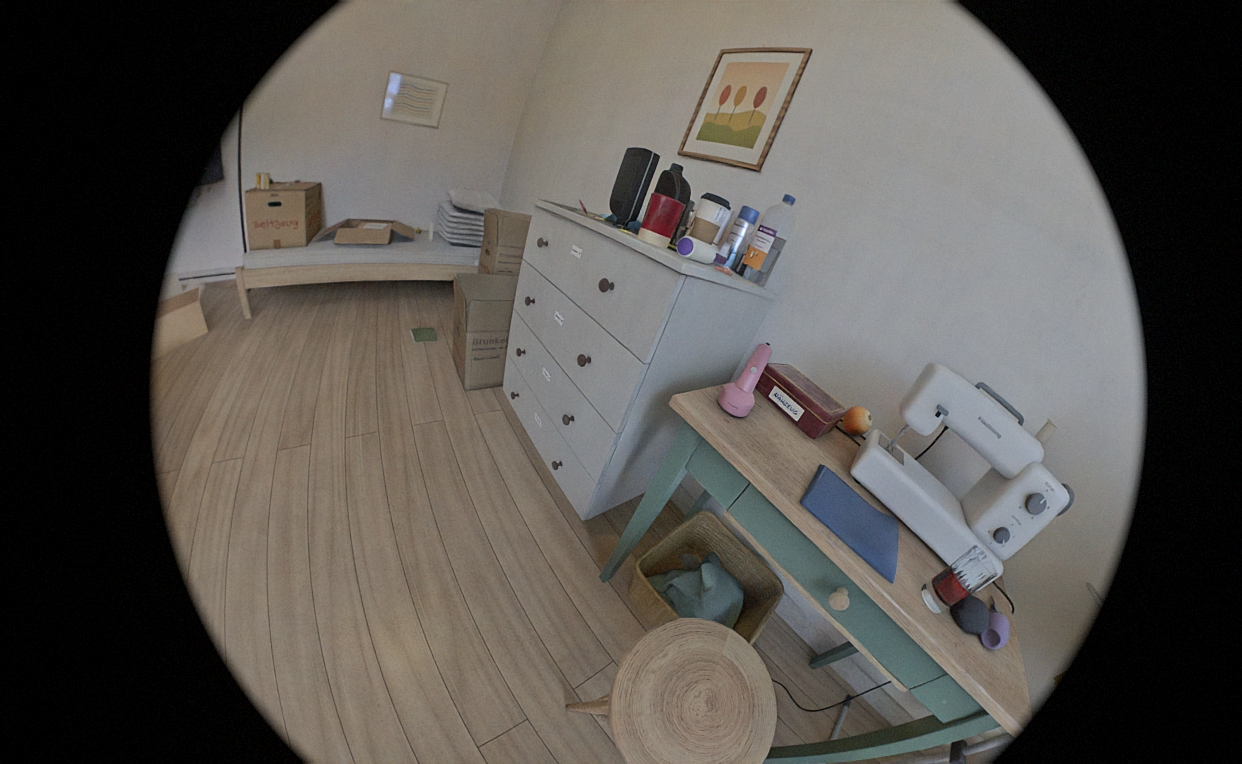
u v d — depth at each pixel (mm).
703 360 812
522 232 1404
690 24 816
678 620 470
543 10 1411
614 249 667
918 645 287
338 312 1412
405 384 1236
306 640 376
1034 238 347
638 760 262
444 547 781
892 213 590
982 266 459
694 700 355
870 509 448
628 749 272
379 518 740
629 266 640
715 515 1169
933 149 462
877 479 479
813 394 630
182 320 568
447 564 744
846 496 457
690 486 1245
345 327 1340
